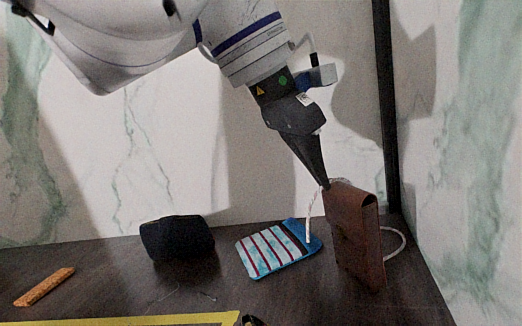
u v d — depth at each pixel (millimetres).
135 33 135
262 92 348
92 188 831
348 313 442
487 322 291
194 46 308
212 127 713
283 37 321
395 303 443
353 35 596
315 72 359
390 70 584
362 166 697
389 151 645
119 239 862
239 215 796
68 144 788
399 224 650
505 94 210
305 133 328
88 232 895
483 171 259
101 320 534
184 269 643
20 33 692
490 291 276
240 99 677
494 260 260
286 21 604
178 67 670
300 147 388
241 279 571
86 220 878
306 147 369
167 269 656
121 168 793
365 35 593
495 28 212
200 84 677
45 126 777
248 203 778
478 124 257
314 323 437
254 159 729
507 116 211
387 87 603
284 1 591
